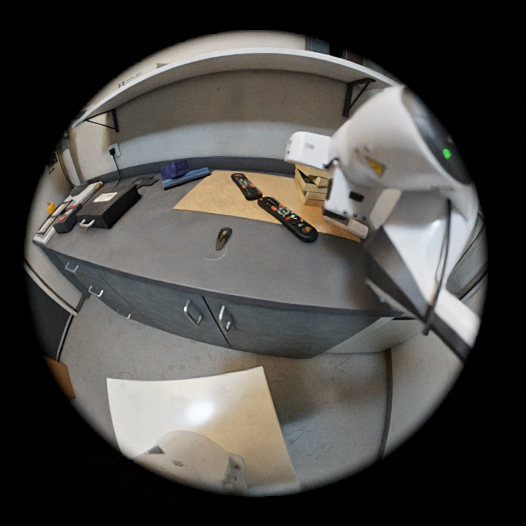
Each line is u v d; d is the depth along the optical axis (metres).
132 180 0.689
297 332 0.487
